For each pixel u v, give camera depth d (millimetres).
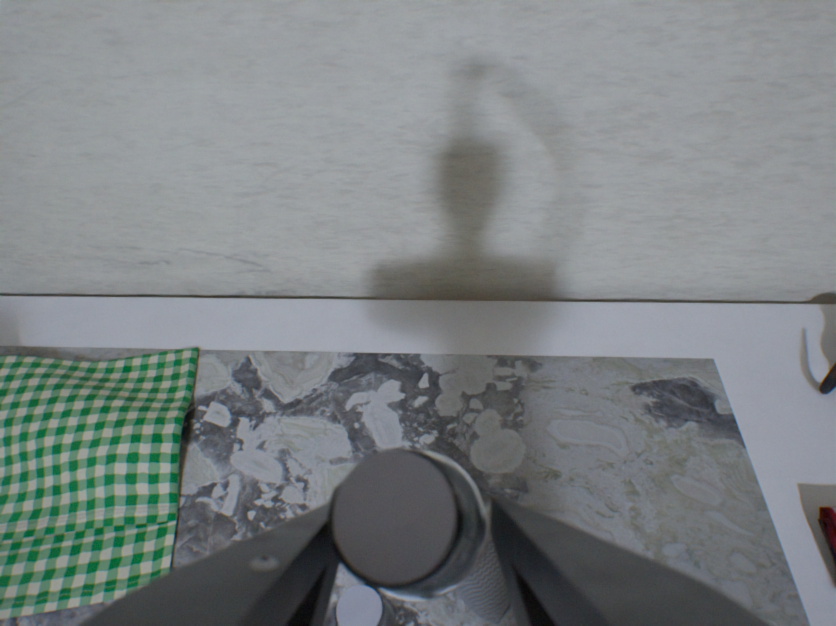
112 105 464
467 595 354
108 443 454
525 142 466
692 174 478
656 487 436
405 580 105
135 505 436
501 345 539
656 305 563
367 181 504
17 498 451
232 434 487
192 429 492
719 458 449
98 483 439
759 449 453
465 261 567
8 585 408
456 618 381
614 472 446
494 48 412
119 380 522
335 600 393
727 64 410
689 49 404
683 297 585
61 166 512
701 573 392
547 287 586
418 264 574
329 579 121
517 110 446
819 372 500
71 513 438
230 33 416
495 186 500
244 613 75
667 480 439
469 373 518
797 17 383
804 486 431
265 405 505
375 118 459
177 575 87
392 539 108
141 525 431
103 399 488
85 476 443
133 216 551
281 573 89
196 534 429
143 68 440
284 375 527
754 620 70
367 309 579
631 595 79
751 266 548
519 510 122
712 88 423
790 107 430
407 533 108
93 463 445
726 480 437
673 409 481
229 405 507
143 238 571
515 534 114
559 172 485
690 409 481
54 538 429
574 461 454
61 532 431
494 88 434
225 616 74
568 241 540
